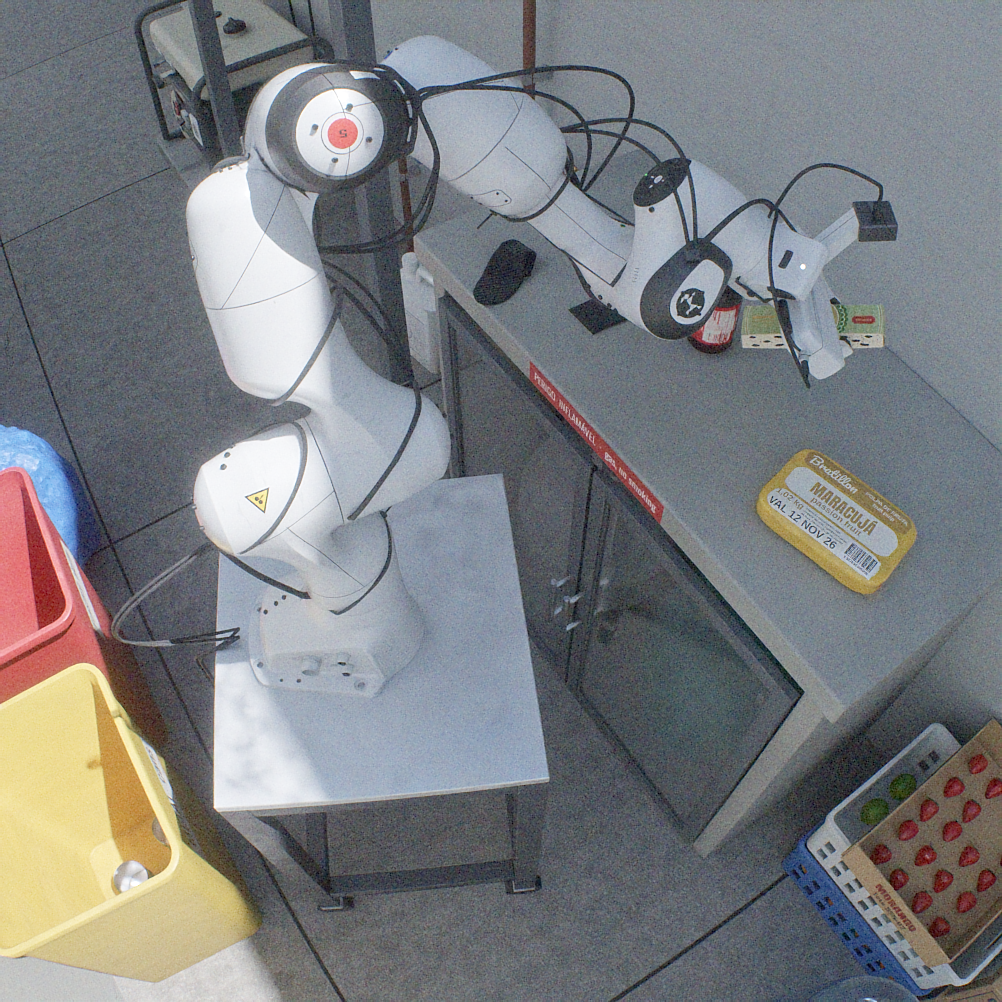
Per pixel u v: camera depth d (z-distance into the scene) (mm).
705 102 1380
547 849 1721
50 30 3998
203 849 1412
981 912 1277
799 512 1077
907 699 1640
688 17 1303
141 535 2170
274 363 760
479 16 1825
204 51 2013
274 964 1587
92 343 2571
